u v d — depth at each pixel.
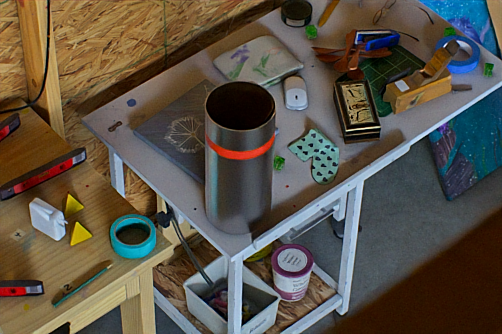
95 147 3.781
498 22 4.339
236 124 3.261
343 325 0.686
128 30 3.577
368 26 3.813
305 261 3.874
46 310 3.016
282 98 3.623
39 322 2.995
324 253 4.280
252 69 3.654
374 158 3.490
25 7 3.208
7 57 3.330
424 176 4.496
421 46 3.764
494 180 4.490
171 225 3.912
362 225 4.356
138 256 3.112
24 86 3.435
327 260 4.262
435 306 0.694
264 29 3.797
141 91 3.631
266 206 3.297
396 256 4.277
